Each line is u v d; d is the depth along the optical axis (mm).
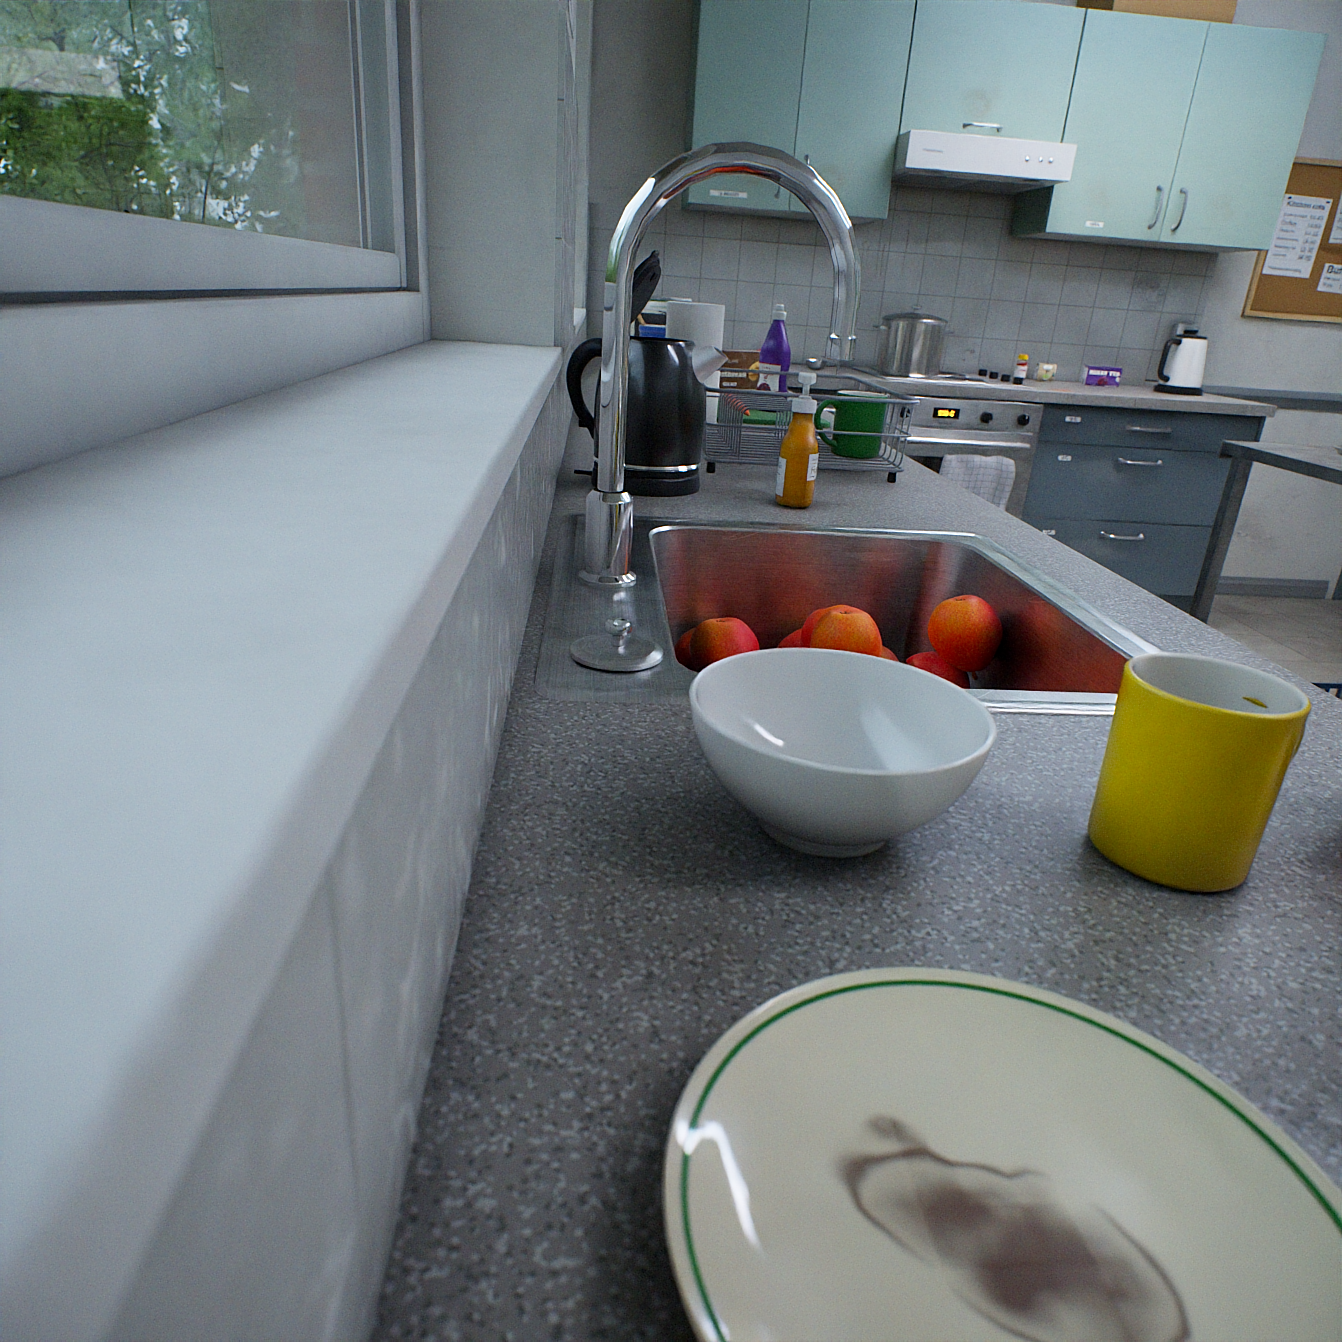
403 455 435
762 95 3295
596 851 456
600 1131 306
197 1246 127
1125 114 3408
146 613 223
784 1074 318
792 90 3297
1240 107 3429
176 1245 120
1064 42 3307
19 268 378
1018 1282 260
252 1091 147
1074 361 4044
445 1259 262
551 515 1103
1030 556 1075
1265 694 469
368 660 206
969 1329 248
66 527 286
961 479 3566
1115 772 467
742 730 520
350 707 186
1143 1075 325
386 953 246
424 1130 301
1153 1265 268
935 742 505
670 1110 315
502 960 379
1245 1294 260
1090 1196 288
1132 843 462
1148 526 3746
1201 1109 311
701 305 1776
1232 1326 253
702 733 448
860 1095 317
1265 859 491
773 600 1126
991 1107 318
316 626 222
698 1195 268
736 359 2569
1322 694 724
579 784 516
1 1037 101
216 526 298
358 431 489
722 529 1096
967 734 484
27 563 251
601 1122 309
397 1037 264
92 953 114
